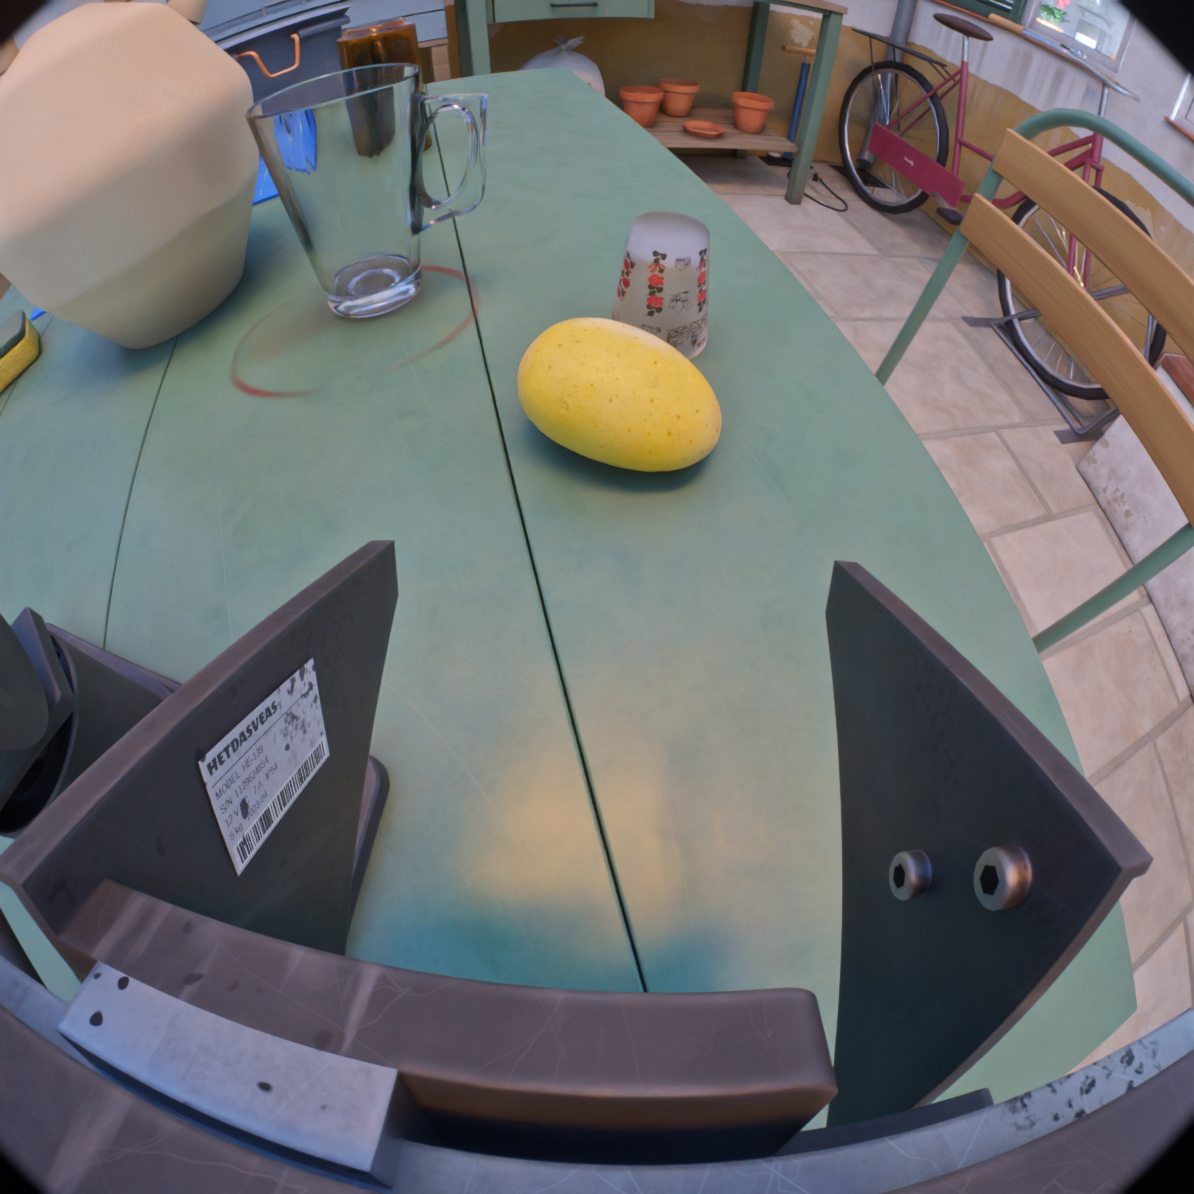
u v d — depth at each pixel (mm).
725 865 156
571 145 380
